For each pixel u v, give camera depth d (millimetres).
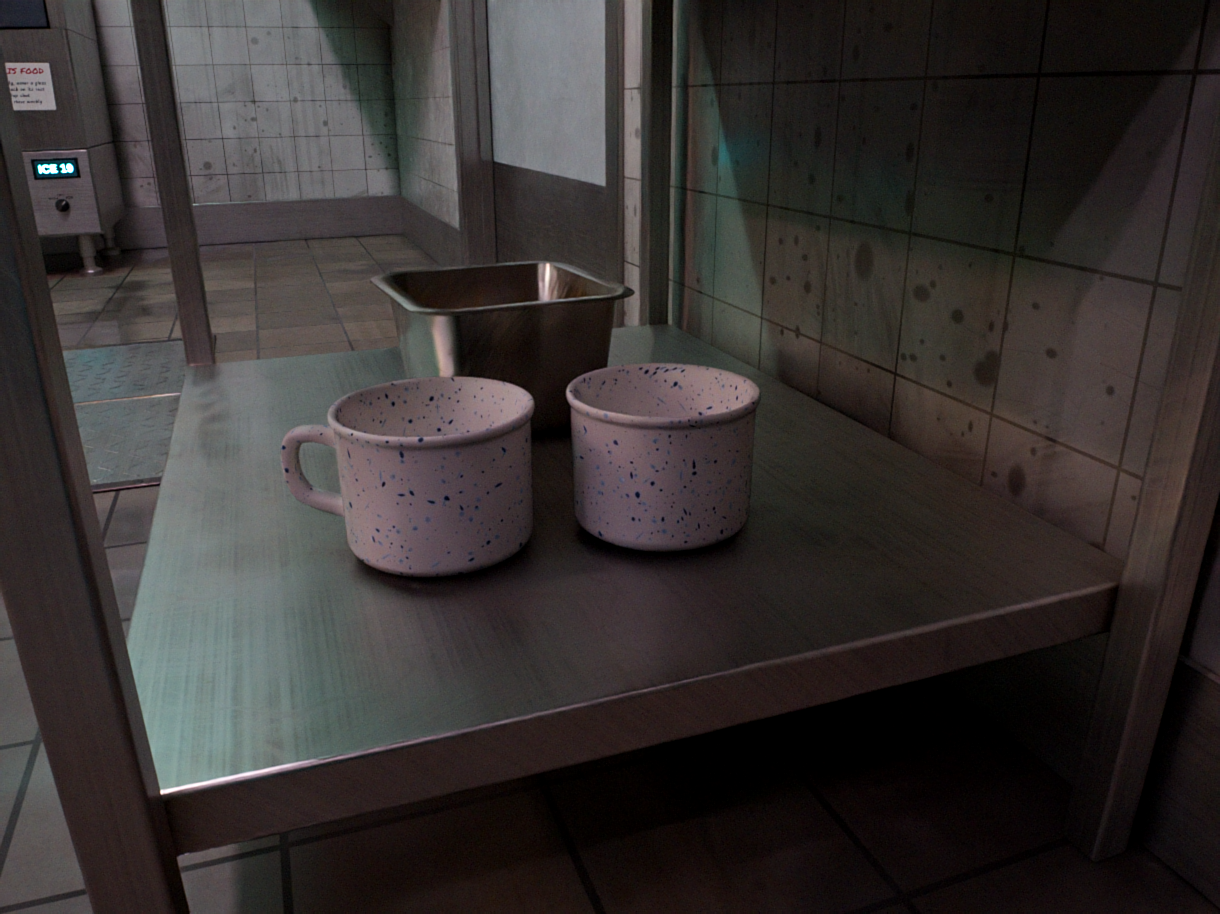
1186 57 429
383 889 484
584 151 1425
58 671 267
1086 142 489
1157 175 452
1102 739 480
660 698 383
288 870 495
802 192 757
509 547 474
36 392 241
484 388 519
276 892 481
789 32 743
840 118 694
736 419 471
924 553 493
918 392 651
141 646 409
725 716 399
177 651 405
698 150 923
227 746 345
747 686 397
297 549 499
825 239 735
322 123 2743
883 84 642
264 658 401
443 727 356
